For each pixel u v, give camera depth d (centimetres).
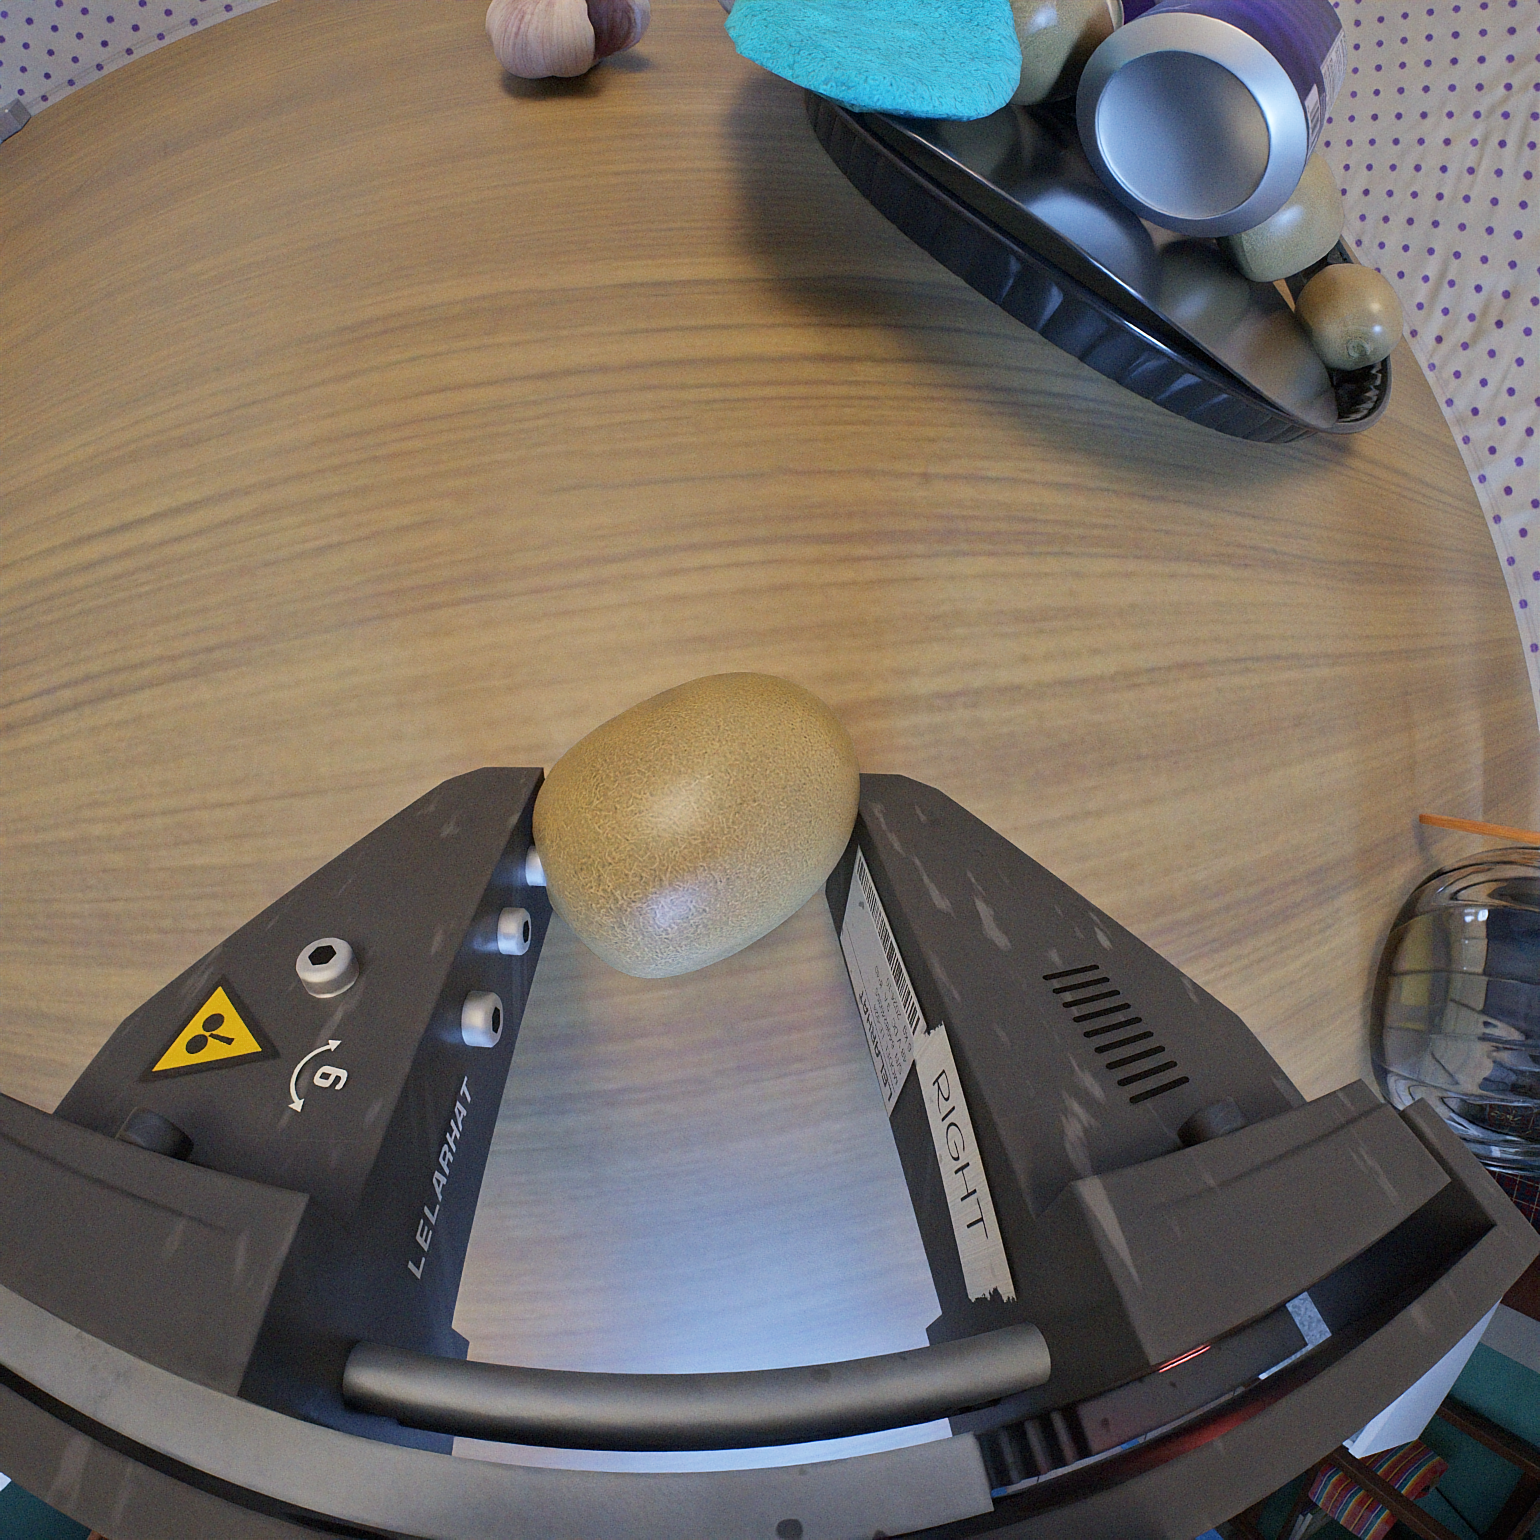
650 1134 10.4
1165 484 14.2
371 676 10.9
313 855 10.3
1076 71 9.2
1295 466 15.5
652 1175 10.3
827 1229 10.5
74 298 10.6
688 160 13.9
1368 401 14.3
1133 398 14.6
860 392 13.2
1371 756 14.3
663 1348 9.6
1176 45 6.4
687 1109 10.6
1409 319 19.4
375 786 10.6
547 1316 9.5
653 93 14.3
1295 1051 12.6
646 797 6.7
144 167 11.6
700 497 12.3
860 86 7.3
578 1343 9.4
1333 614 14.8
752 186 13.9
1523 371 14.0
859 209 14.3
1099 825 12.5
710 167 13.9
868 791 9.2
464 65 13.8
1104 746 12.8
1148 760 12.9
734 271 13.3
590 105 13.9
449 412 11.8
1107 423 14.2
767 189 14.0
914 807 8.9
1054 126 12.5
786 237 13.7
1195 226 10.2
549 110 13.7
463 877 6.6
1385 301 12.5
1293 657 14.2
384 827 7.3
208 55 12.8
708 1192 10.4
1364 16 11.2
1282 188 7.8
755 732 7.1
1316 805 13.6
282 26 13.5
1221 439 15.0
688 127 14.1
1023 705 12.6
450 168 12.9
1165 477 14.3
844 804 7.7
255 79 12.8
